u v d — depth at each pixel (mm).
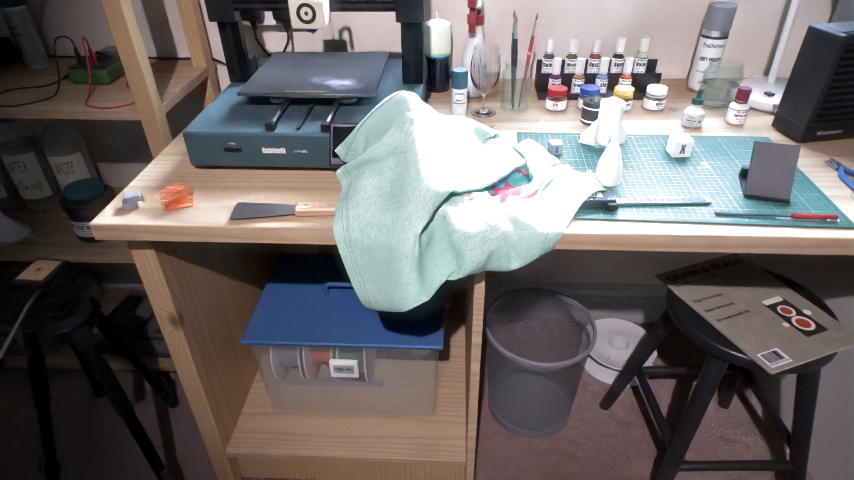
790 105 1012
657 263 1614
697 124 1064
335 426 1267
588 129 1001
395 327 1172
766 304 1071
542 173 852
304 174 945
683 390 1513
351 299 1248
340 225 805
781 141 1018
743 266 1168
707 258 1594
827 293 1257
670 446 1131
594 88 1136
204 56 1284
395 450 1214
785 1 1209
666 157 968
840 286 1217
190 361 1060
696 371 1348
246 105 1003
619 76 1209
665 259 1604
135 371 1598
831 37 919
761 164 848
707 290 1107
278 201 873
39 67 1293
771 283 1122
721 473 1314
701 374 1055
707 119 1105
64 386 1559
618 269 1634
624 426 1421
